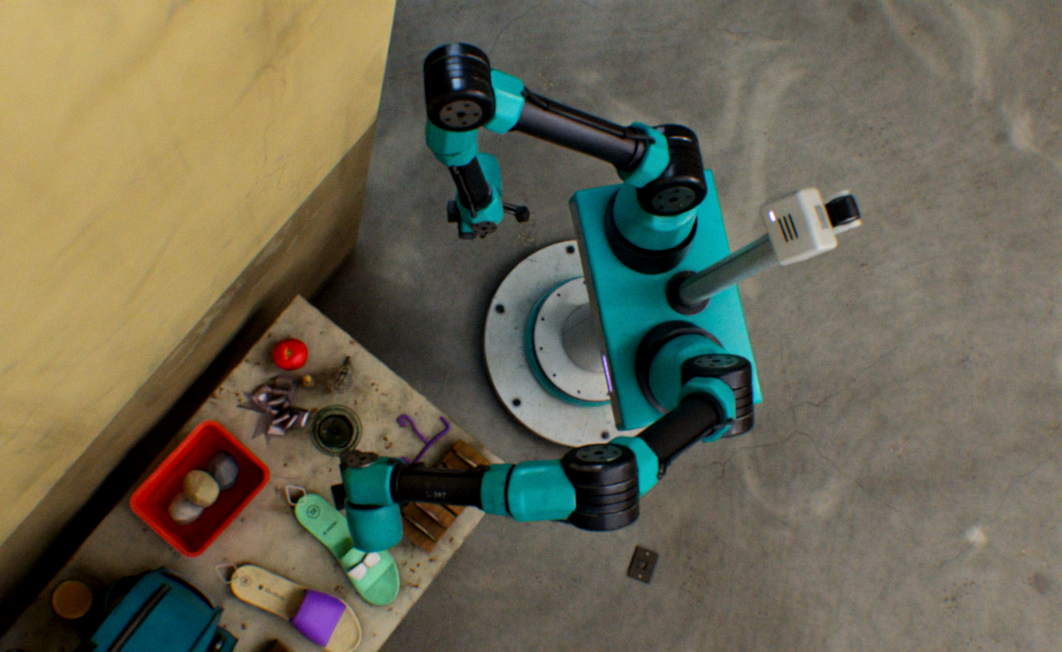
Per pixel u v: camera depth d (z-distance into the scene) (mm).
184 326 1851
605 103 3305
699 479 3215
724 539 3206
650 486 1843
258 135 1410
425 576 2315
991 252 3445
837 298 3347
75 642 2195
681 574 3174
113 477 2314
